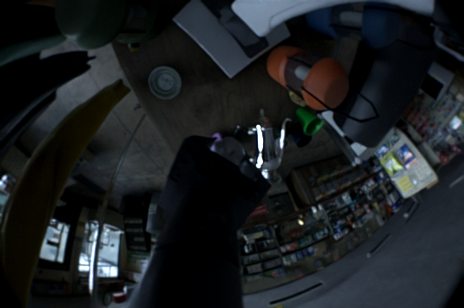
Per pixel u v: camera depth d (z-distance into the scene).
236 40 0.231
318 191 2.007
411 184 0.547
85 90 0.654
